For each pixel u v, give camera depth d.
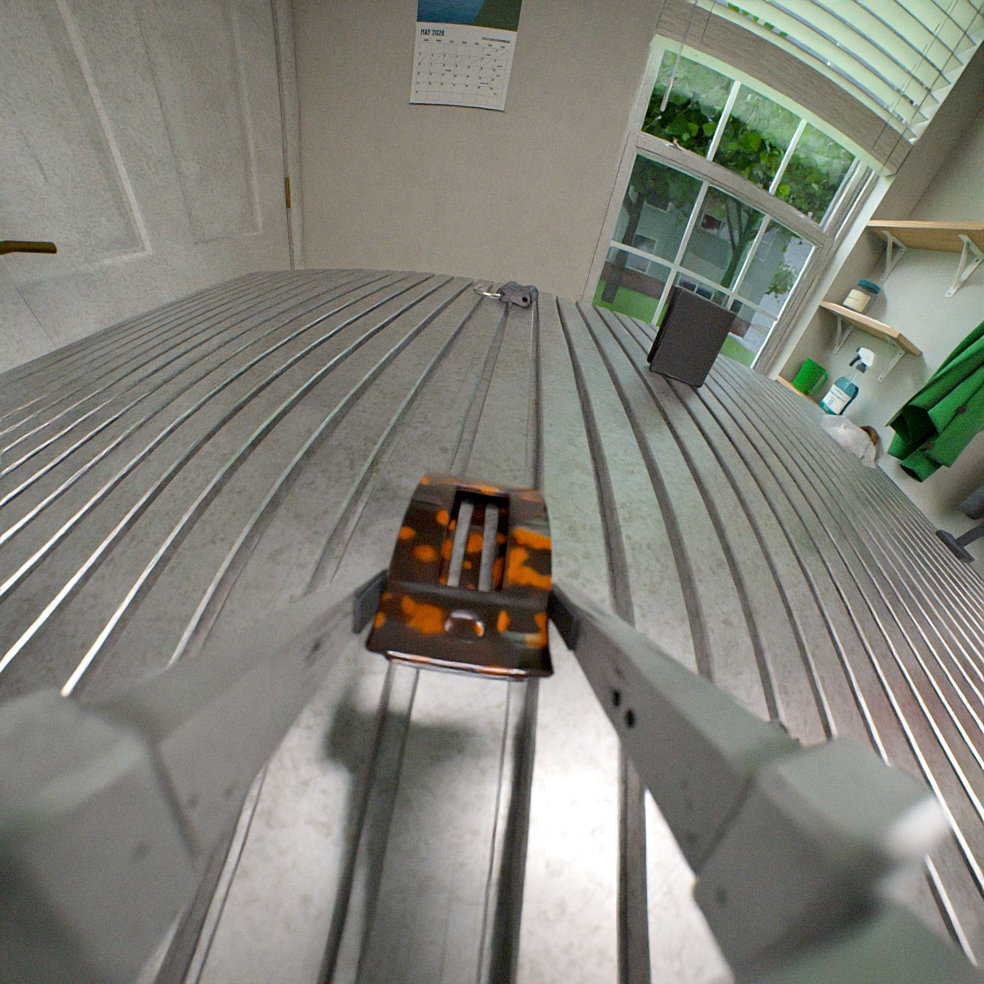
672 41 0.346
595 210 0.717
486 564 0.128
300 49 0.382
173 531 0.104
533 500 0.132
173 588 0.088
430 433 0.179
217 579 0.098
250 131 0.424
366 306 0.339
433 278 0.507
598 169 0.623
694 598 0.134
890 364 0.567
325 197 0.706
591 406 0.238
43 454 0.106
